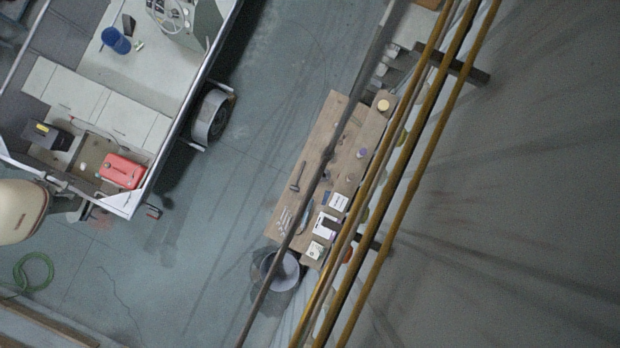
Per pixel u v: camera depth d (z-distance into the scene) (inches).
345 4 179.83
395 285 43.92
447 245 33.75
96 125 136.26
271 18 179.66
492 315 23.79
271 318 171.99
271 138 176.50
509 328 21.75
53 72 137.47
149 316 172.36
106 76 151.04
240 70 178.37
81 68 151.27
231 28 179.51
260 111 177.23
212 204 174.98
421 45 42.63
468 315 26.38
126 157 147.22
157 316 172.34
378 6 179.68
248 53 178.79
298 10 179.80
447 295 30.63
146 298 172.81
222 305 172.43
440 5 108.88
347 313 59.86
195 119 151.63
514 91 36.11
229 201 175.01
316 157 141.08
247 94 177.71
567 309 17.61
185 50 151.44
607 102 22.54
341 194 115.15
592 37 27.40
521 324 20.97
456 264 30.55
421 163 40.92
